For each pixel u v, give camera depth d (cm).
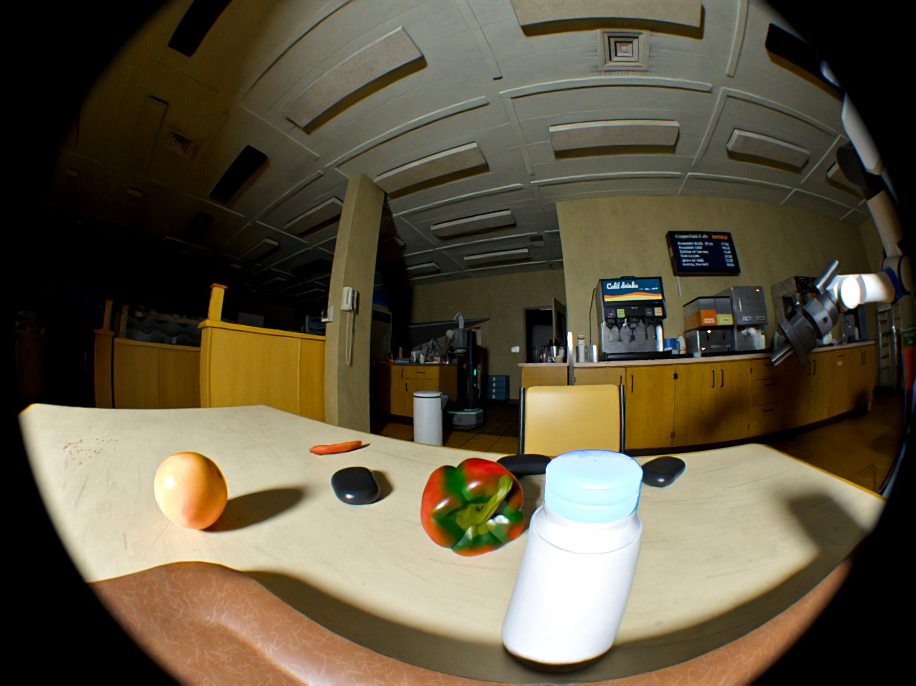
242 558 9.6
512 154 225.6
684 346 214.6
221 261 416.5
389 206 320.9
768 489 11.9
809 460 66.7
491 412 461.0
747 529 9.0
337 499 22.0
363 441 43.3
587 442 73.1
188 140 116.6
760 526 8.3
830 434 70.5
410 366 371.0
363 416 248.1
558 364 287.9
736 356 151.8
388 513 20.7
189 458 11.4
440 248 459.4
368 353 261.8
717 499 15.0
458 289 648.3
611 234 275.3
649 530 14.7
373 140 197.8
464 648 6.8
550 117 171.5
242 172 187.2
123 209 137.4
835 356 86.5
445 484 16.0
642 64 93.0
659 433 177.1
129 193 116.2
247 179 201.1
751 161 131.9
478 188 287.3
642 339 216.0
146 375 155.9
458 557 15.0
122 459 11.2
